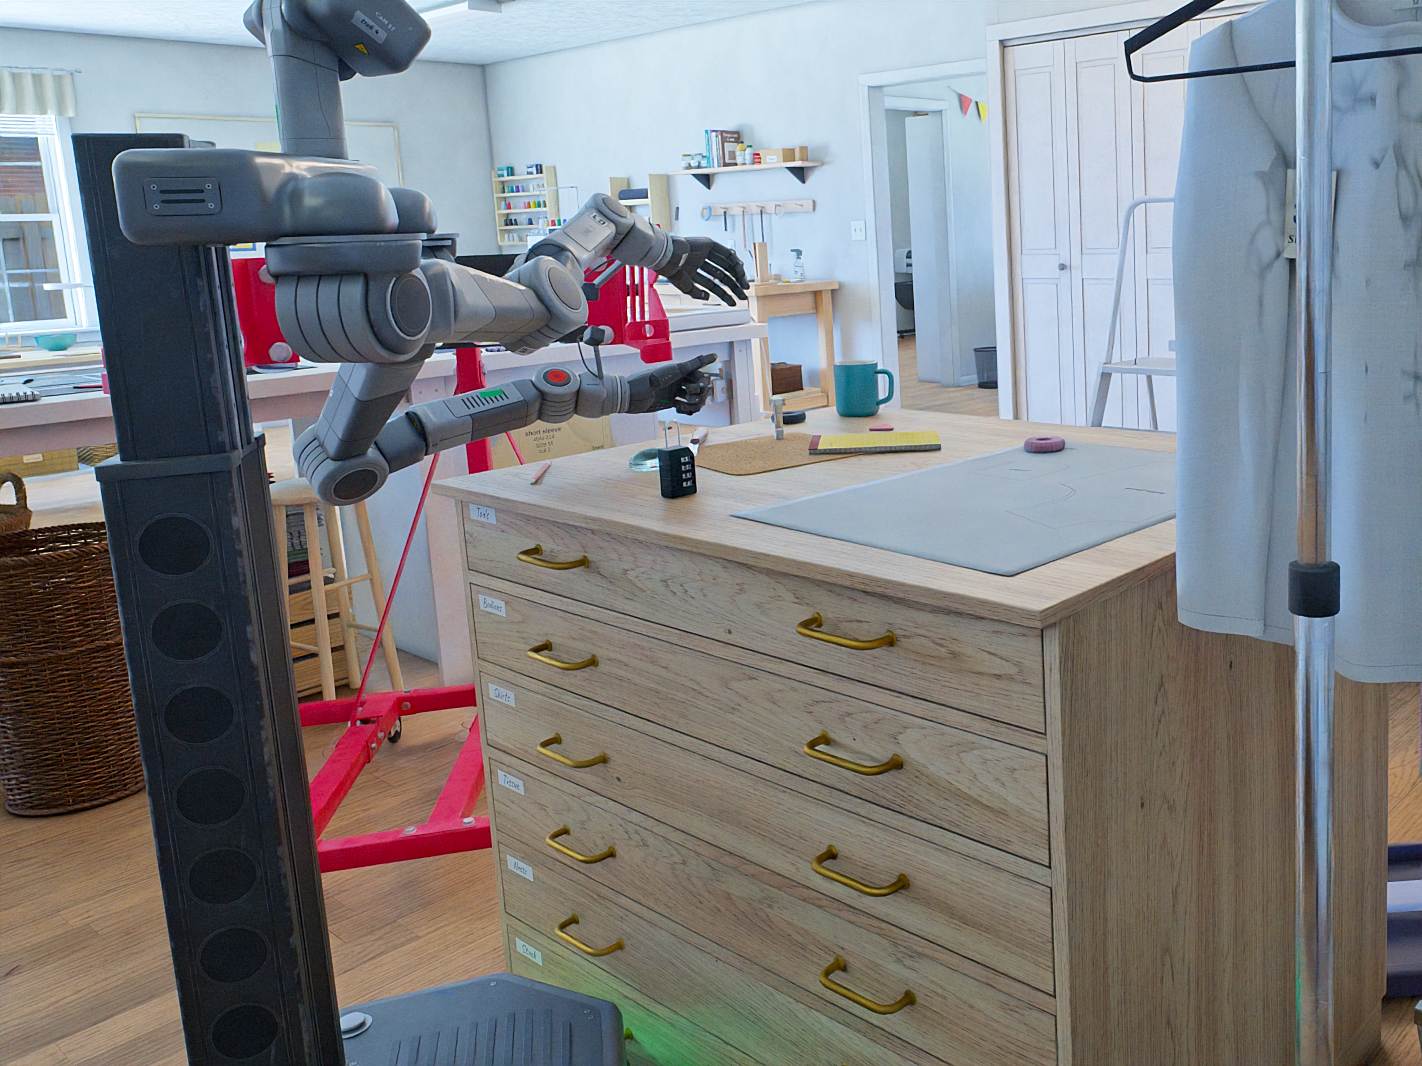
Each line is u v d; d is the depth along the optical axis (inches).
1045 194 226.40
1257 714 57.64
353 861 91.00
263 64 336.13
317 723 118.31
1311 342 34.69
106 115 309.25
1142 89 210.80
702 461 72.74
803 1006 57.21
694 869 61.12
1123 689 48.36
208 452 48.70
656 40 330.78
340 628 136.34
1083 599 45.52
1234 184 43.17
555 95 362.75
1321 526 35.47
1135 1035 50.80
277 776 51.23
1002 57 227.74
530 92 370.42
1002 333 235.24
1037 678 45.58
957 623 47.69
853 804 53.00
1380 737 69.97
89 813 108.64
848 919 54.30
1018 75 226.57
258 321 104.69
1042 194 226.81
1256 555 44.69
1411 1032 74.25
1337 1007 67.59
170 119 318.94
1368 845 69.61
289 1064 52.05
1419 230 40.04
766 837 57.13
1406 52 35.49
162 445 48.06
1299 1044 38.13
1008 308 233.59
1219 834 55.45
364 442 63.49
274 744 51.28
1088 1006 47.86
